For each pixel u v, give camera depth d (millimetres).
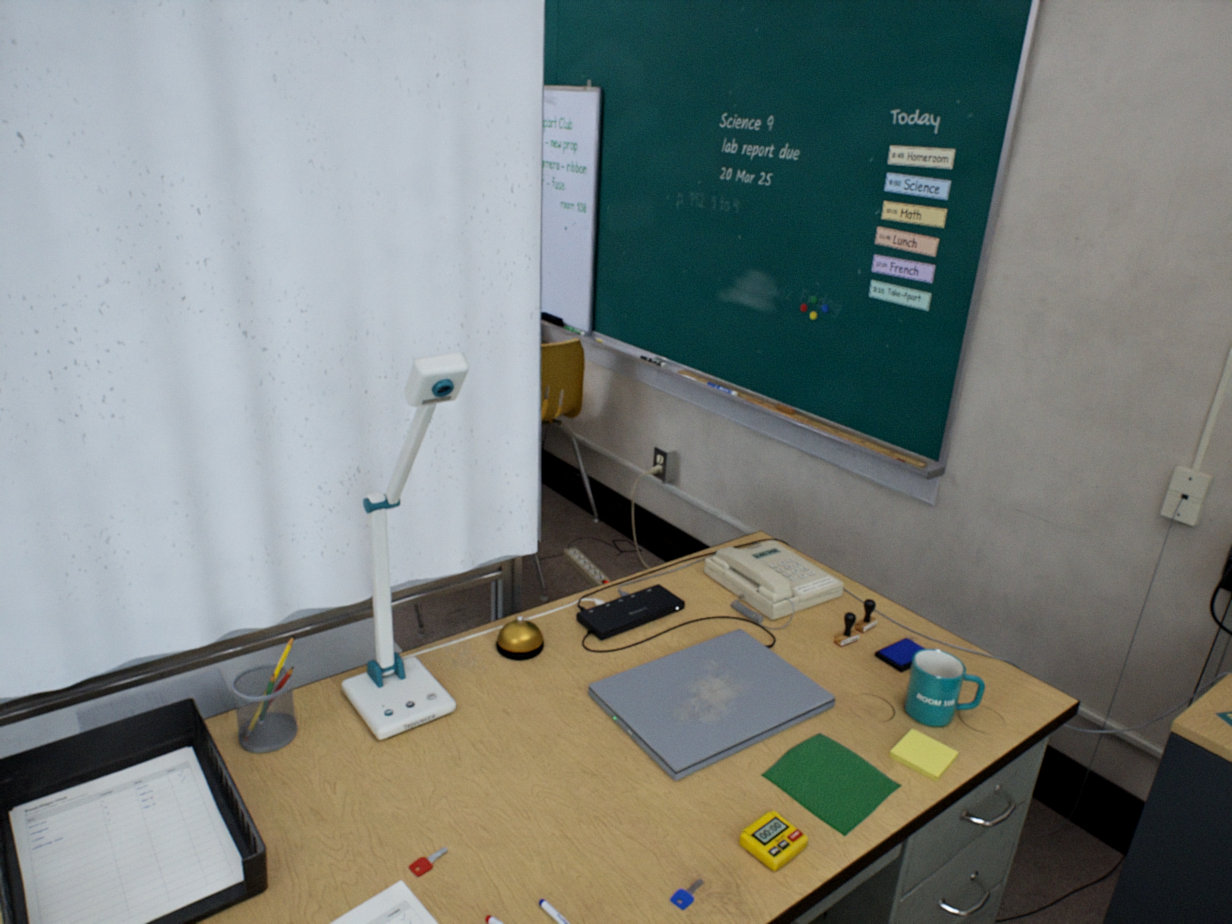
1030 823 2230
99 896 1030
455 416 1473
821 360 2610
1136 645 2044
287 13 1129
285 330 1269
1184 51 1746
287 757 1266
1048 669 2232
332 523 1403
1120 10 1822
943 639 1644
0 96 989
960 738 1383
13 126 1006
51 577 1178
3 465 1101
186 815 1150
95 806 1156
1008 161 2062
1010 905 1992
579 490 3802
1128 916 1654
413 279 1353
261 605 1376
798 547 2847
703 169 2847
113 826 1127
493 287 1447
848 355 2528
